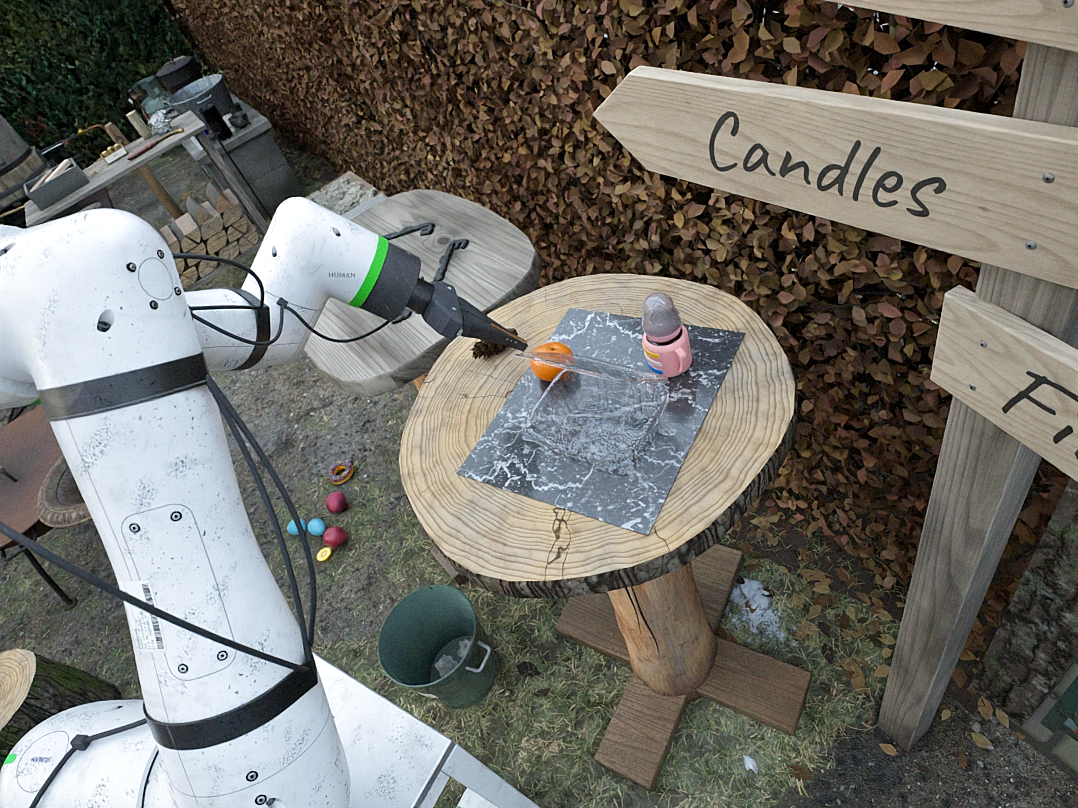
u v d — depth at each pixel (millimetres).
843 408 1551
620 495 901
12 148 5000
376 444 2661
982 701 1502
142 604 387
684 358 966
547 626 1941
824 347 1412
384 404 2808
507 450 1013
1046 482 1203
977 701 1505
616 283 1206
